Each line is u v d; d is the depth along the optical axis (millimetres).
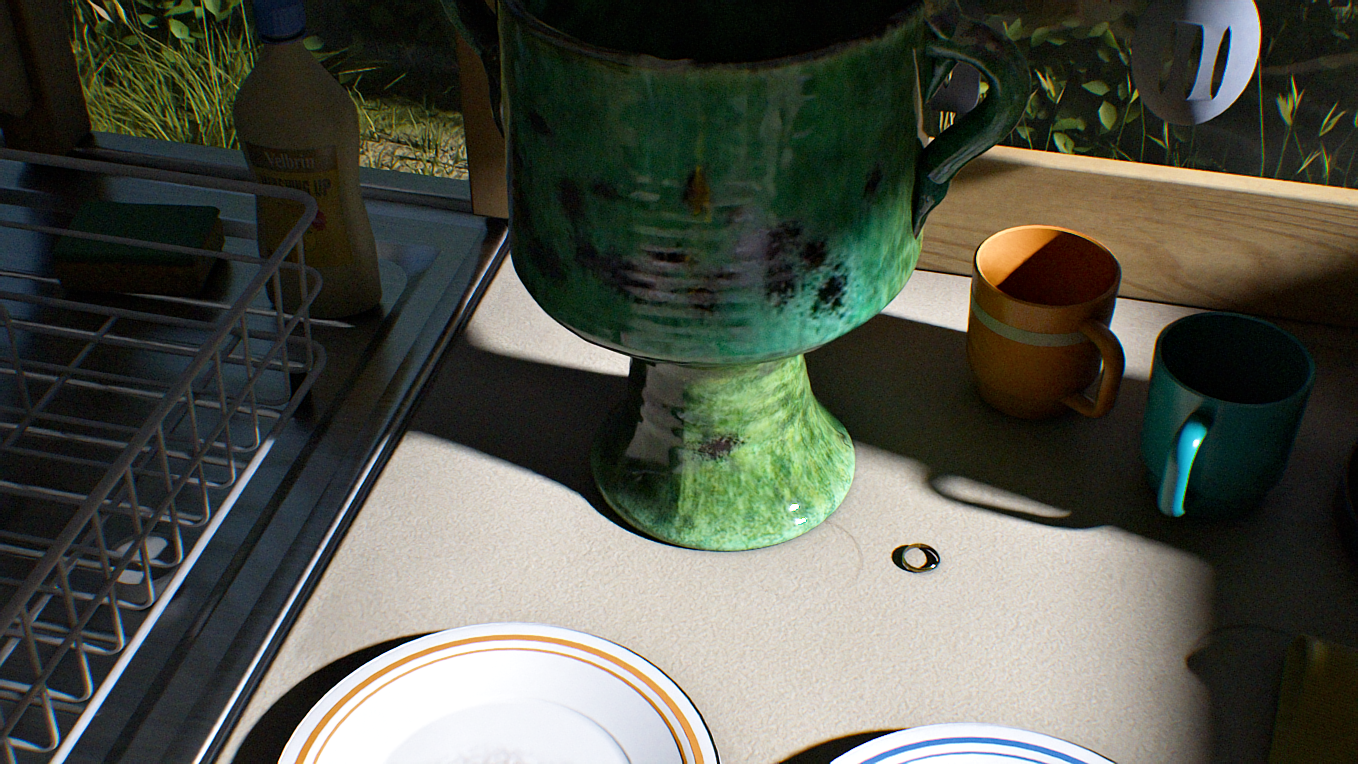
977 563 904
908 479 954
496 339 1054
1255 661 851
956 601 883
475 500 943
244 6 3890
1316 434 982
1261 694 834
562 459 968
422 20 3952
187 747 807
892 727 819
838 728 819
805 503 920
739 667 849
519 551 912
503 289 1094
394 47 4045
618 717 814
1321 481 952
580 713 820
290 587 887
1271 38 3402
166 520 901
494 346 1048
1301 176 3624
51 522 936
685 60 709
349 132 1000
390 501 942
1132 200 1039
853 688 838
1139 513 933
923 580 894
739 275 768
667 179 740
